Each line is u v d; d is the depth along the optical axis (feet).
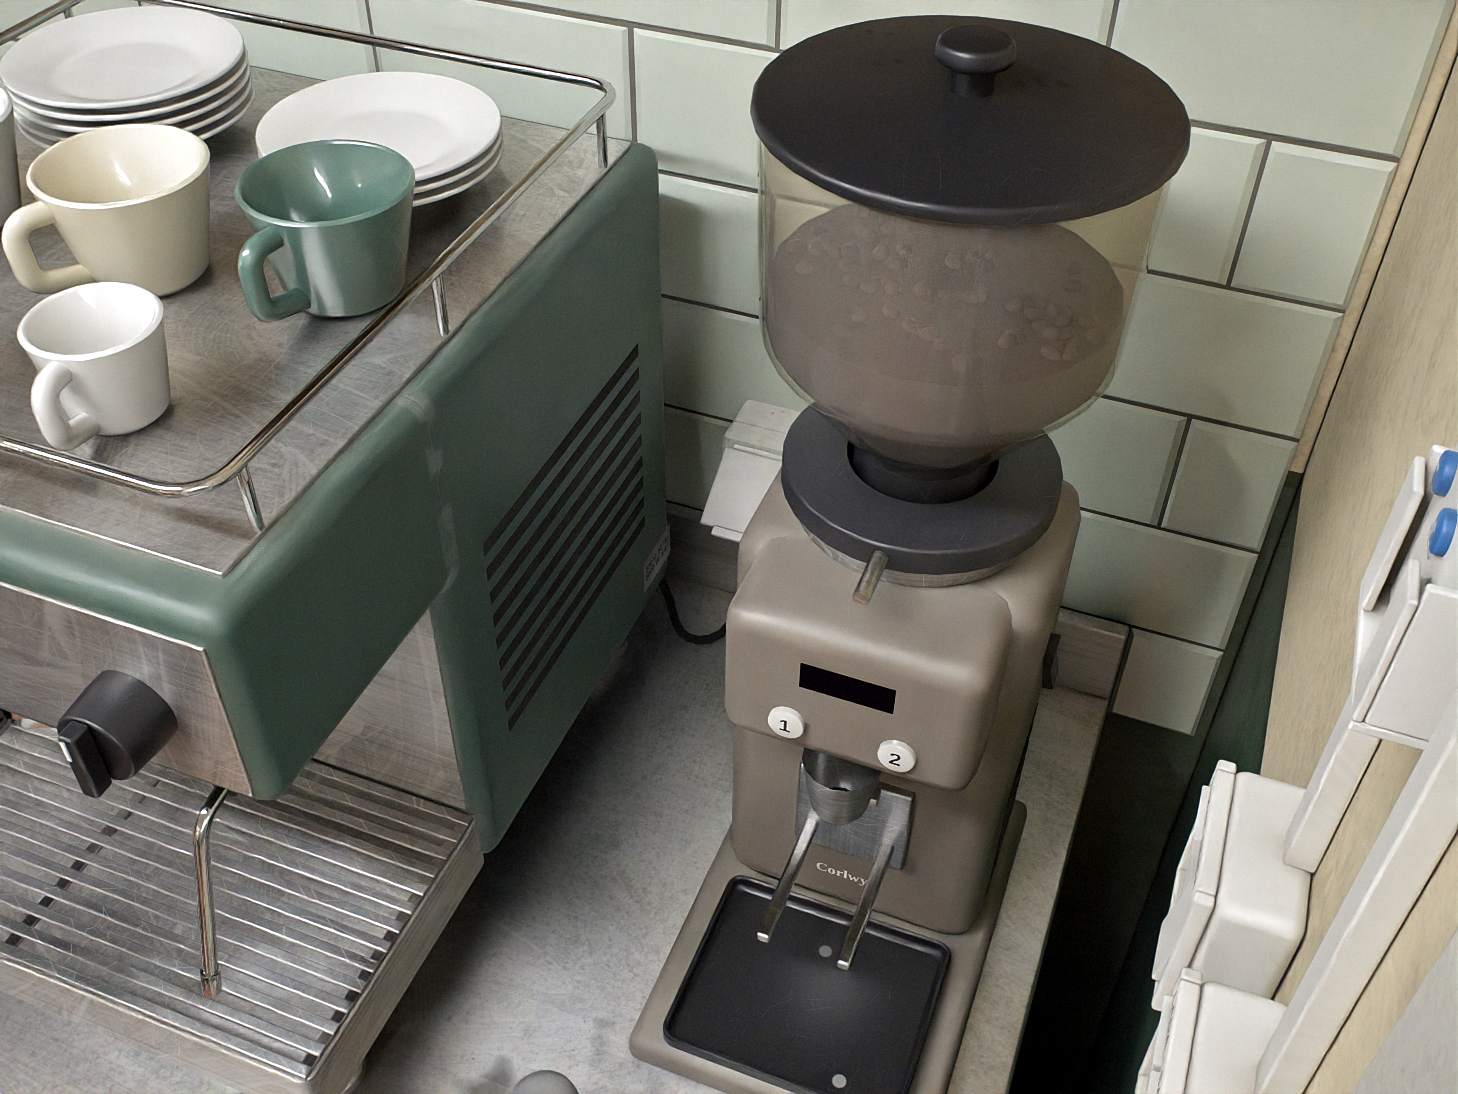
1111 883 4.236
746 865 3.111
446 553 2.471
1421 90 2.536
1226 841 1.795
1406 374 2.102
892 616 2.339
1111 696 3.747
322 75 3.396
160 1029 2.611
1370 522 2.064
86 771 2.000
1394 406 2.132
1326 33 2.528
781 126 1.968
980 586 2.400
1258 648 3.082
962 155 1.894
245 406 2.229
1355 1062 1.323
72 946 2.701
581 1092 2.859
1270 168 2.713
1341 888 1.588
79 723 1.980
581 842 3.302
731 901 3.065
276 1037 2.572
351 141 2.434
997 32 1.991
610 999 3.010
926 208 1.823
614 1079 2.880
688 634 3.744
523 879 3.226
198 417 2.207
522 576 2.806
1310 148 2.671
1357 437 2.438
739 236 3.252
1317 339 2.898
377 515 2.213
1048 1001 4.736
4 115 2.488
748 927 3.020
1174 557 3.375
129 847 2.867
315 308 2.382
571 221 2.683
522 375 2.575
